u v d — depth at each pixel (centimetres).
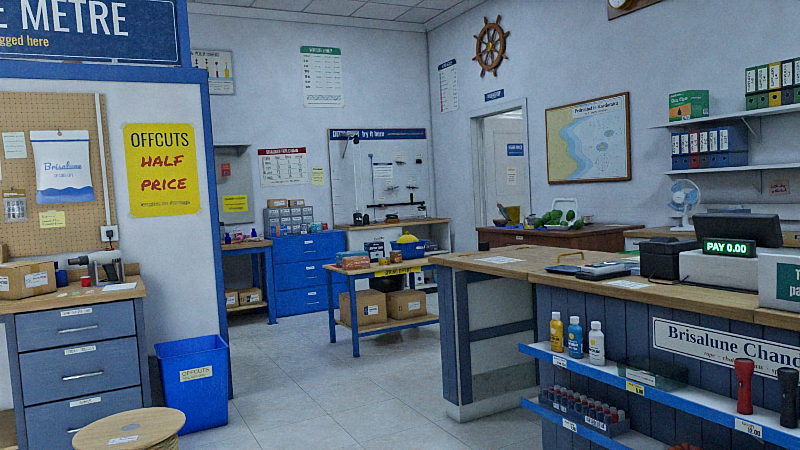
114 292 276.0
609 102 470.8
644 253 212.6
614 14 459.4
